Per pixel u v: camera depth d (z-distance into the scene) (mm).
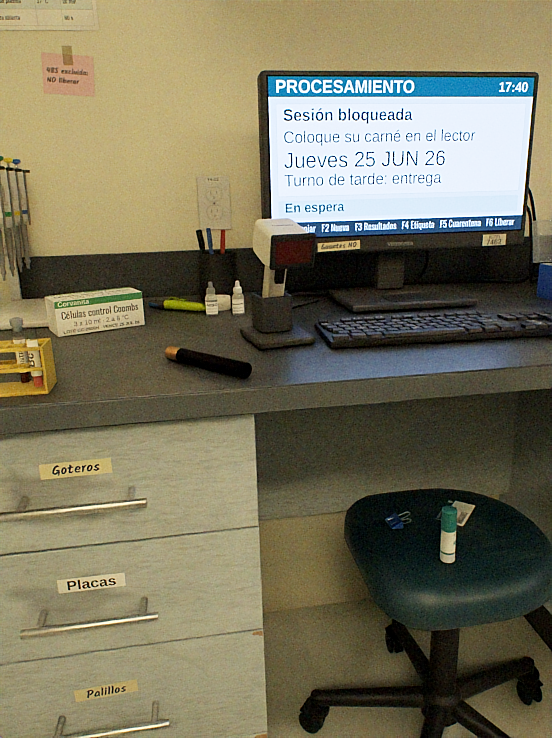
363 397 741
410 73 1091
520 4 1311
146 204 1298
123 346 918
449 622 930
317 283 1392
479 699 1351
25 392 706
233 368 747
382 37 1283
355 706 1235
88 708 830
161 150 1273
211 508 775
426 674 1256
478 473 1573
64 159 1246
